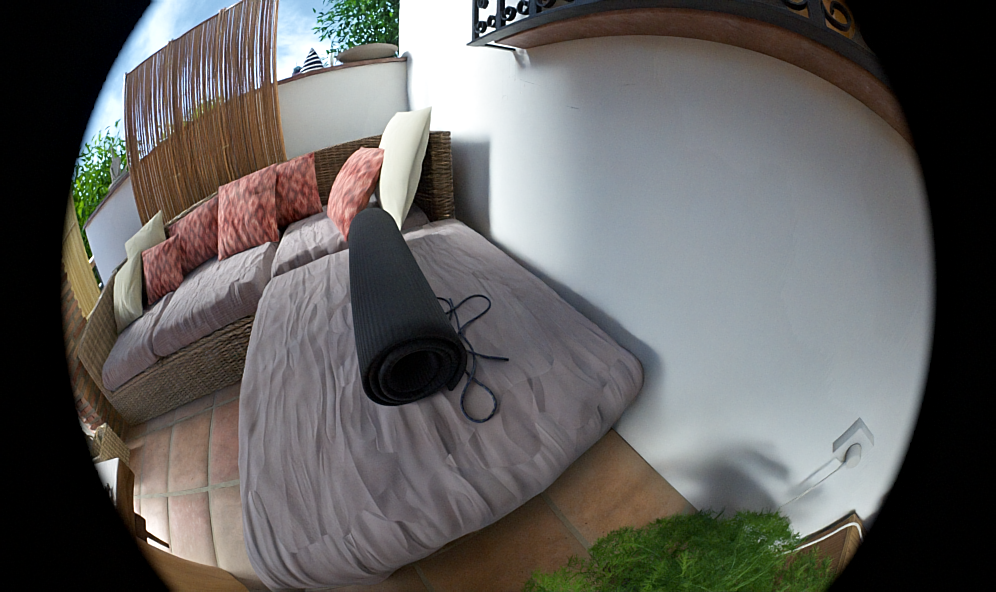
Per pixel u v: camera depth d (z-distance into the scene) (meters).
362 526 0.210
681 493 0.497
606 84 0.412
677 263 0.431
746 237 0.289
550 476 0.320
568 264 0.718
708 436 0.416
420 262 0.718
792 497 0.158
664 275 0.465
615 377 0.424
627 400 0.417
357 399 0.367
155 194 0.446
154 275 0.438
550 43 0.461
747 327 0.317
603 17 0.262
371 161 0.847
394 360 0.298
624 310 0.588
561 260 0.738
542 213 0.742
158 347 0.346
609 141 0.470
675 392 0.497
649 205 0.448
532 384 0.408
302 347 0.441
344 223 0.862
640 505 0.506
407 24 1.086
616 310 0.611
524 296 0.603
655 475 0.573
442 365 0.373
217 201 0.752
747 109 0.205
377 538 0.204
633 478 0.581
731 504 0.328
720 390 0.384
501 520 0.519
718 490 0.376
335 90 1.123
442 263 0.708
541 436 0.342
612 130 0.453
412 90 1.318
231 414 0.592
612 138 0.461
